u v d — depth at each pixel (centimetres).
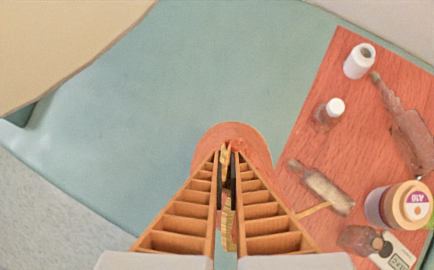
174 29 72.1
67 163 65.3
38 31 7.4
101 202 63.3
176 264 7.6
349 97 67.3
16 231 121.3
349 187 62.9
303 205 62.3
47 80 8.8
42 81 8.7
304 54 70.0
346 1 73.0
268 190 12.4
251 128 39.1
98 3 8.1
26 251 119.3
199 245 9.3
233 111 67.3
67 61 8.7
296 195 62.8
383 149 64.5
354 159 64.2
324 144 65.0
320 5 79.2
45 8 7.1
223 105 67.6
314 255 7.9
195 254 9.4
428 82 67.8
